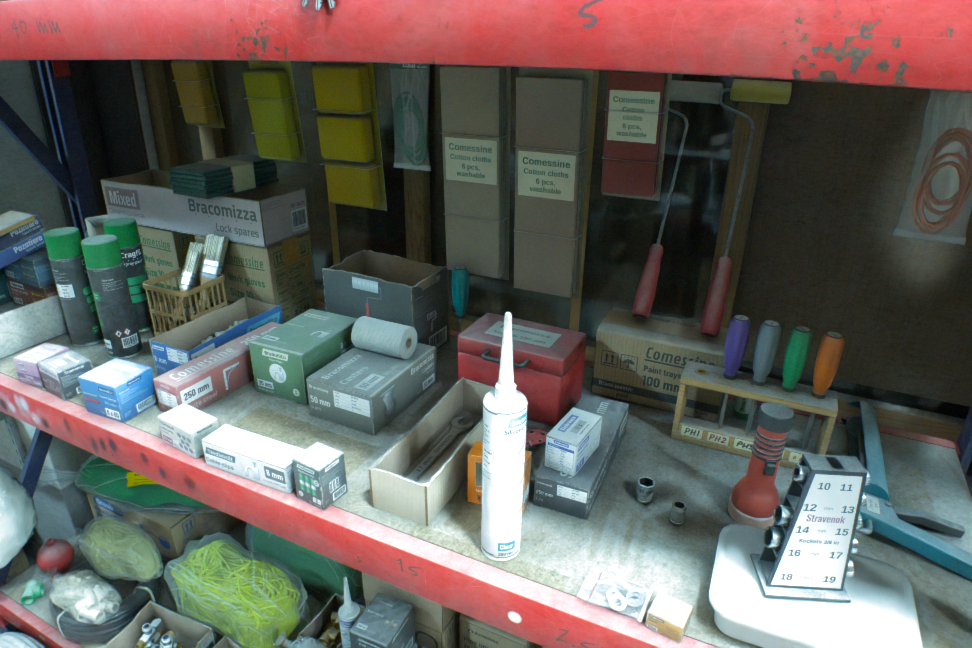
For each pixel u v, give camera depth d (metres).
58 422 1.059
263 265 1.287
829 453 0.968
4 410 1.145
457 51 0.507
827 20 0.391
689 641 0.654
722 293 1.030
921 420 1.212
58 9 0.691
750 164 1.178
